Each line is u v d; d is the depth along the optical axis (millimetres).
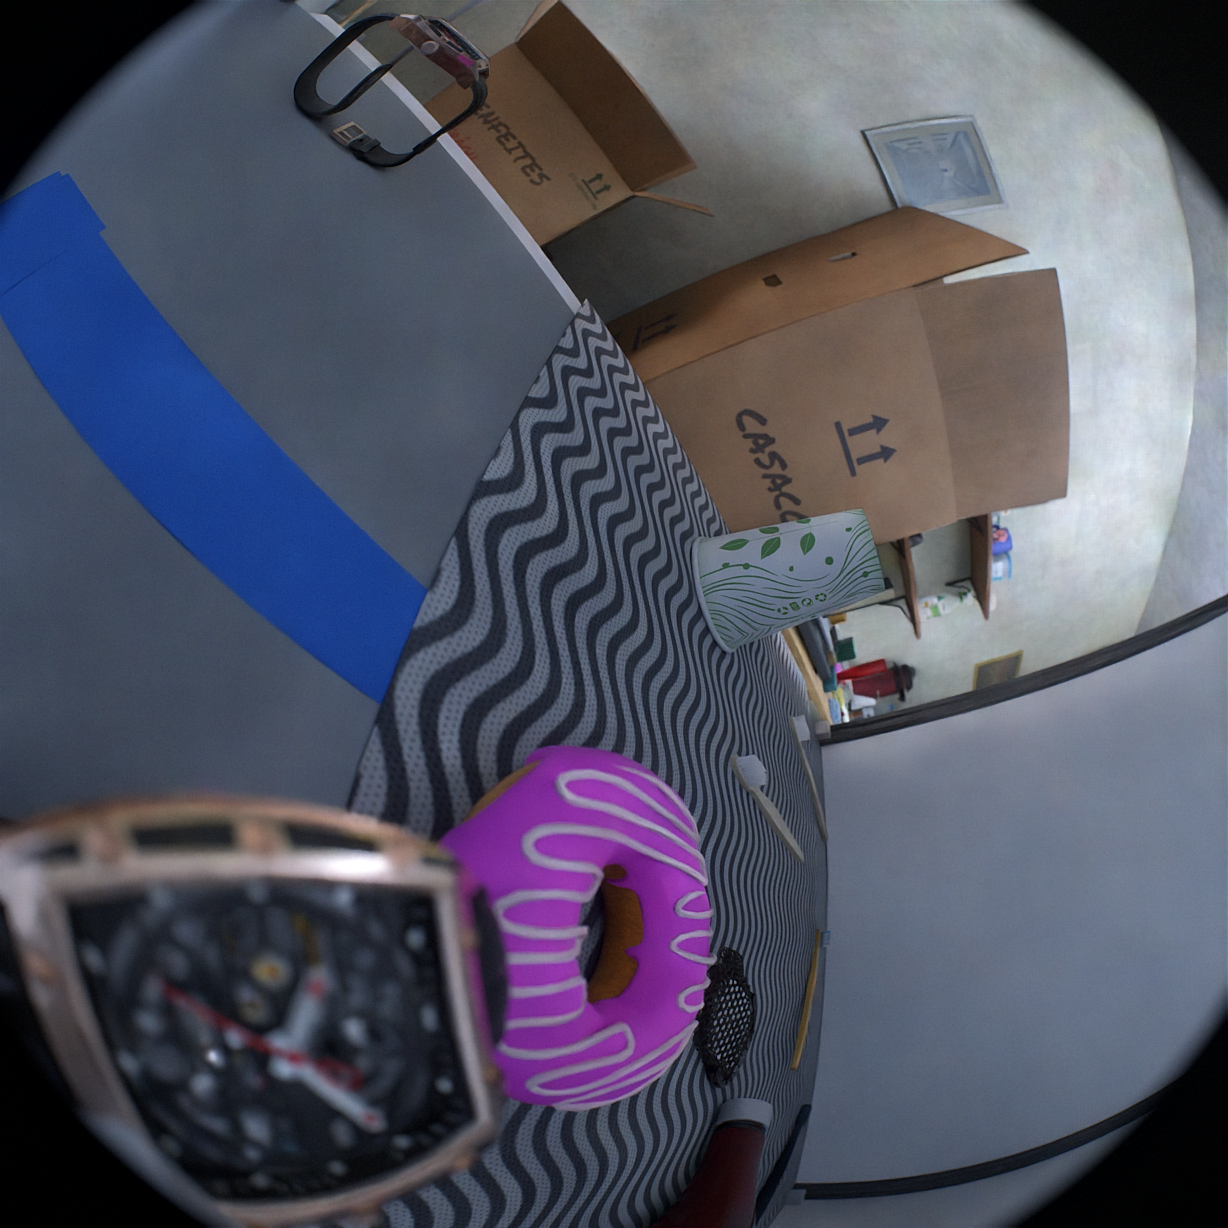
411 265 141
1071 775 380
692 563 304
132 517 59
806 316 678
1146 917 211
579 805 97
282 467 91
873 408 771
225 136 64
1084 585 1694
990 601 1651
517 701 141
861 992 385
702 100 735
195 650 68
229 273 77
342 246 113
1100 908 265
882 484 892
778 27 502
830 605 283
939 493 876
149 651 59
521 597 155
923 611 1838
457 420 149
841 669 1794
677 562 286
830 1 378
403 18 62
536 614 160
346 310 113
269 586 84
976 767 468
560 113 531
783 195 916
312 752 84
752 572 287
